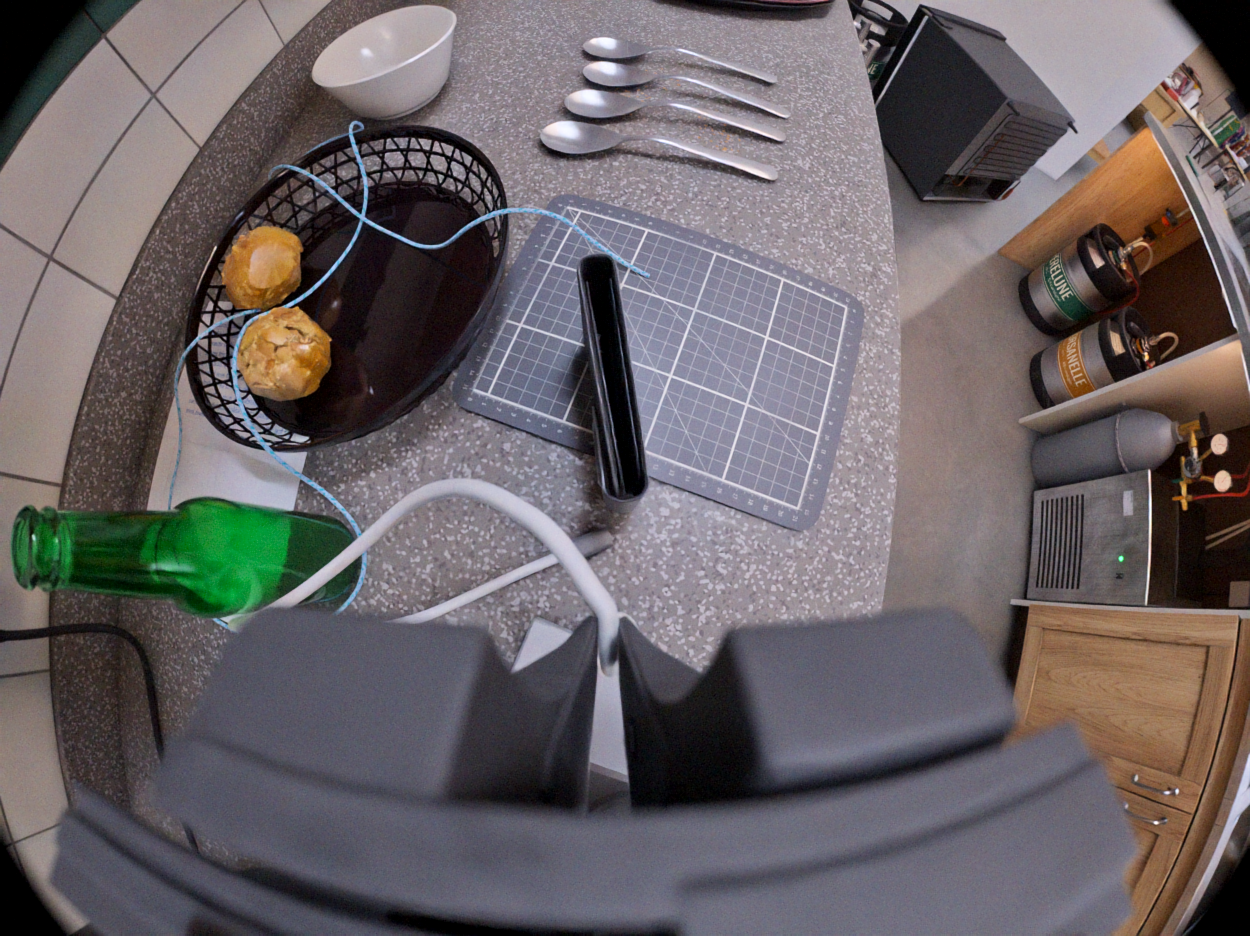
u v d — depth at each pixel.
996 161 1.139
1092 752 0.676
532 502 0.263
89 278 0.168
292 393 0.235
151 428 0.258
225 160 0.251
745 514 0.267
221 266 0.282
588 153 0.305
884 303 0.295
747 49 0.340
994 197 1.407
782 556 0.264
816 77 0.338
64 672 0.165
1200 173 0.485
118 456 0.229
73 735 0.160
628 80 0.320
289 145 0.304
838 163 0.316
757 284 0.288
